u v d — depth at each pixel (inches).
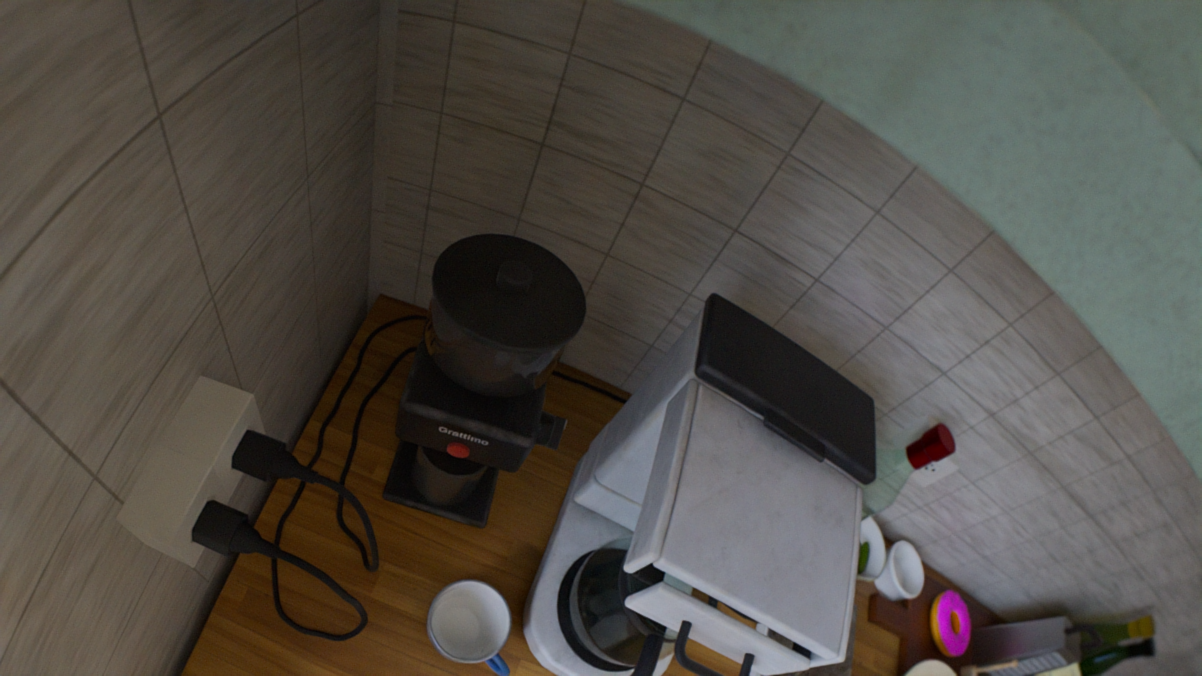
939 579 23.59
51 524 11.42
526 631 22.05
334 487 15.74
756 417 13.03
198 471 14.64
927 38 2.10
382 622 22.89
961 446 16.14
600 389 26.45
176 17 7.27
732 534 11.89
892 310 13.91
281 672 22.17
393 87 16.50
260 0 8.88
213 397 15.37
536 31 12.44
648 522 12.63
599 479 20.43
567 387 26.70
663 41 10.86
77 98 6.61
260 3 8.95
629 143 14.77
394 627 22.83
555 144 16.21
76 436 11.15
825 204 12.47
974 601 23.07
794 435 12.22
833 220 12.75
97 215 8.64
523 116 15.69
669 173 15.03
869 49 2.58
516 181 18.50
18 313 7.99
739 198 14.34
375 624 22.86
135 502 14.34
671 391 14.72
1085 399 9.64
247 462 15.64
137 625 18.06
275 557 15.09
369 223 24.00
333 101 14.71
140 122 8.25
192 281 12.90
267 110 11.84
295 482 24.79
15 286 7.63
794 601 11.35
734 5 3.04
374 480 24.88
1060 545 15.10
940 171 3.05
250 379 19.29
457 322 13.98
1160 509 8.79
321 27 11.61
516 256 14.78
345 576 23.48
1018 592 19.82
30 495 10.33
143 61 7.33
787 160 12.04
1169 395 2.20
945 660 21.20
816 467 12.59
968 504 18.25
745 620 22.94
